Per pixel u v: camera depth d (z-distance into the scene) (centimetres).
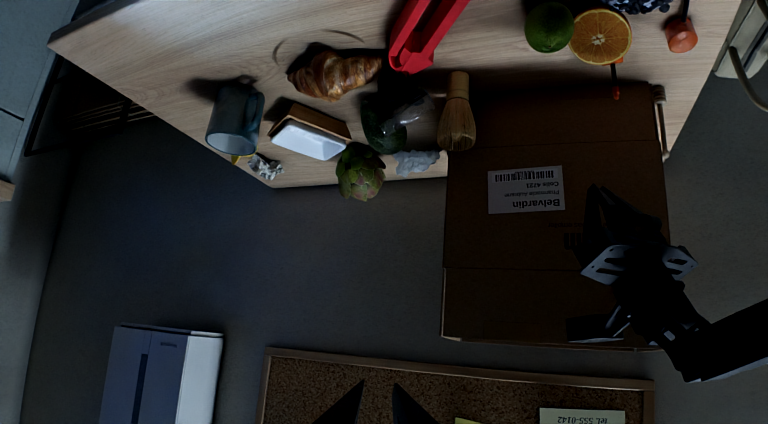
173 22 52.3
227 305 108.3
